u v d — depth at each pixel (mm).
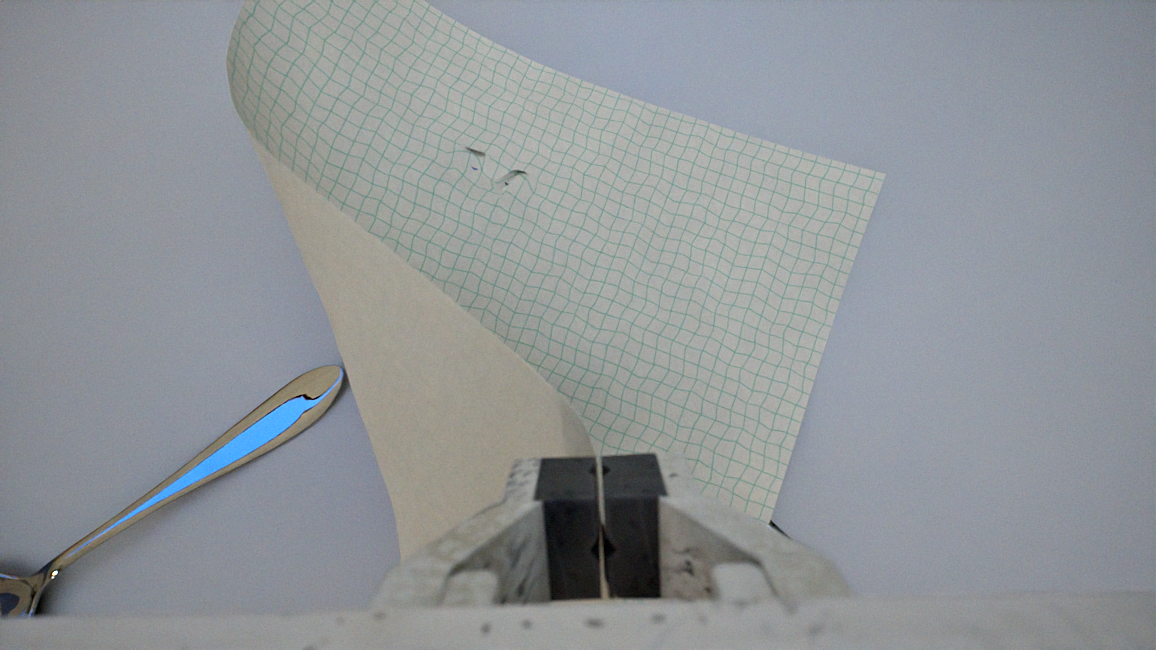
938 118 186
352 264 119
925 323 178
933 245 181
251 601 186
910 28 191
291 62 159
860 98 190
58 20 223
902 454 174
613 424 171
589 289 178
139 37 219
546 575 80
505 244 179
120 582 191
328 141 166
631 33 200
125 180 211
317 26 165
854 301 181
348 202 170
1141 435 168
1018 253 178
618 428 171
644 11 201
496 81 189
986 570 167
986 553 168
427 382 123
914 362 177
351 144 169
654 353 174
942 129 186
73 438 199
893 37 191
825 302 181
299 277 199
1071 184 180
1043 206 180
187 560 190
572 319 177
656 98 196
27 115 219
